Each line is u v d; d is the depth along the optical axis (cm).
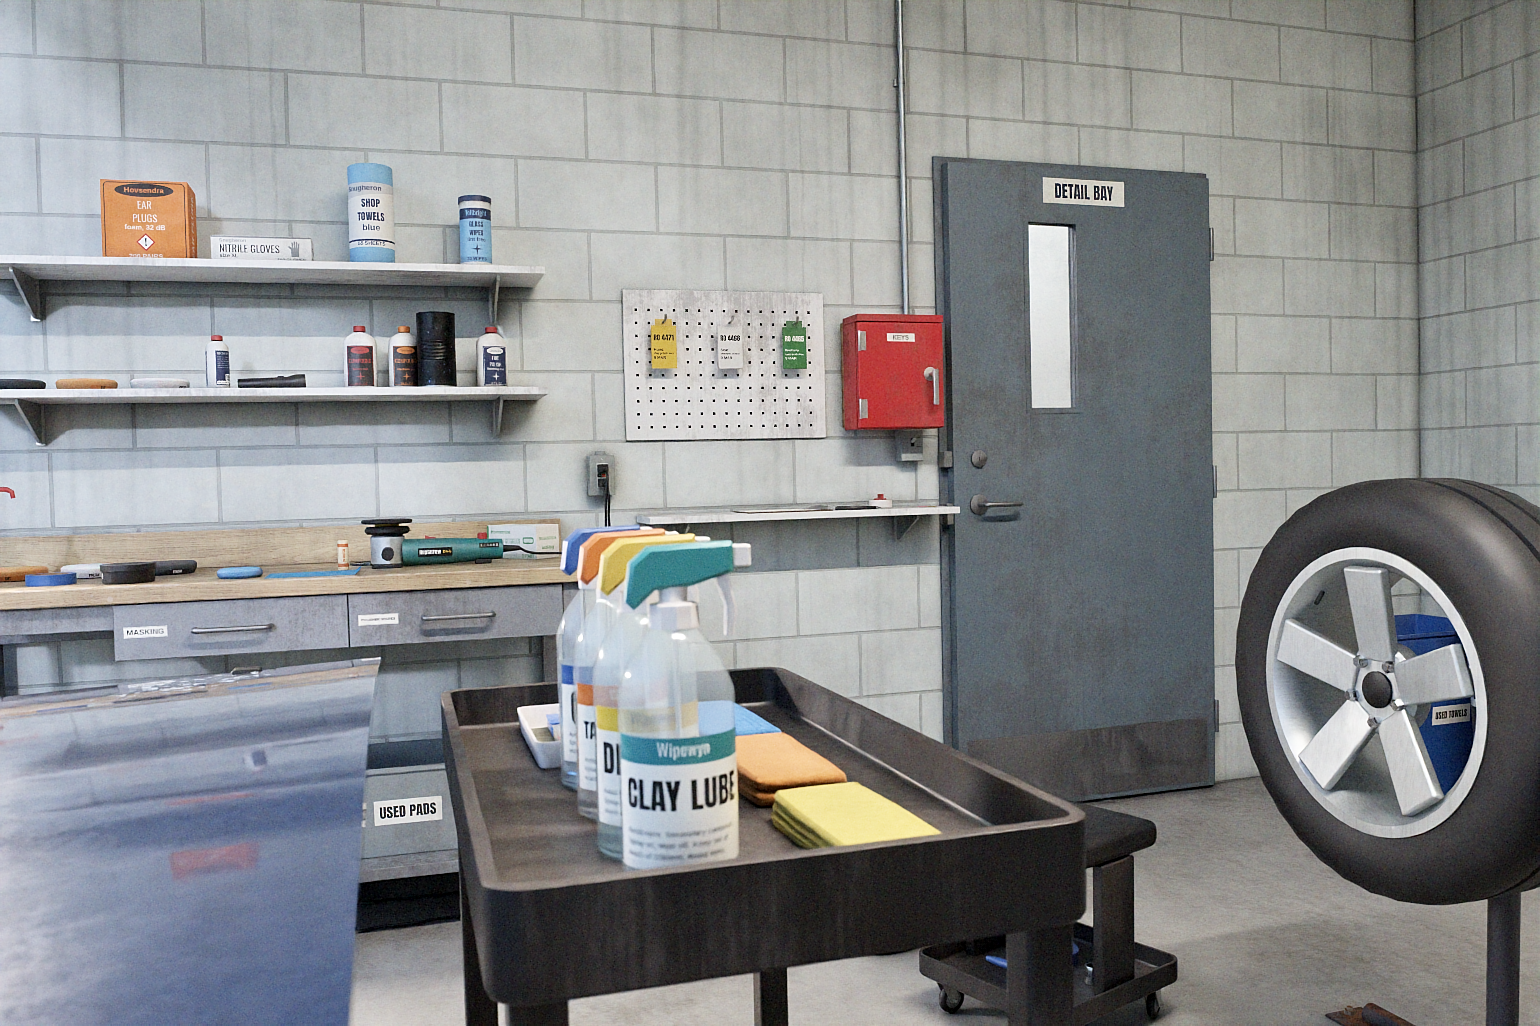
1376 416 432.9
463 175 336.3
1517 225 396.3
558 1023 79.1
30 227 304.8
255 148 320.1
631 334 350.5
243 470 321.7
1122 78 397.7
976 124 382.4
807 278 367.2
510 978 77.2
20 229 304.1
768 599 366.6
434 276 319.2
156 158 313.0
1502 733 166.6
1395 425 435.6
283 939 66.2
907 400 360.8
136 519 314.3
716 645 362.2
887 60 372.8
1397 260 433.8
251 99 319.4
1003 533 383.0
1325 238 423.9
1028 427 384.6
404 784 292.8
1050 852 88.1
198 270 300.0
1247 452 416.7
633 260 351.3
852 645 375.2
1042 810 95.2
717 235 358.5
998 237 379.5
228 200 318.6
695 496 358.9
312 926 67.7
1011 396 382.4
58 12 305.1
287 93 322.1
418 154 332.6
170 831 83.8
